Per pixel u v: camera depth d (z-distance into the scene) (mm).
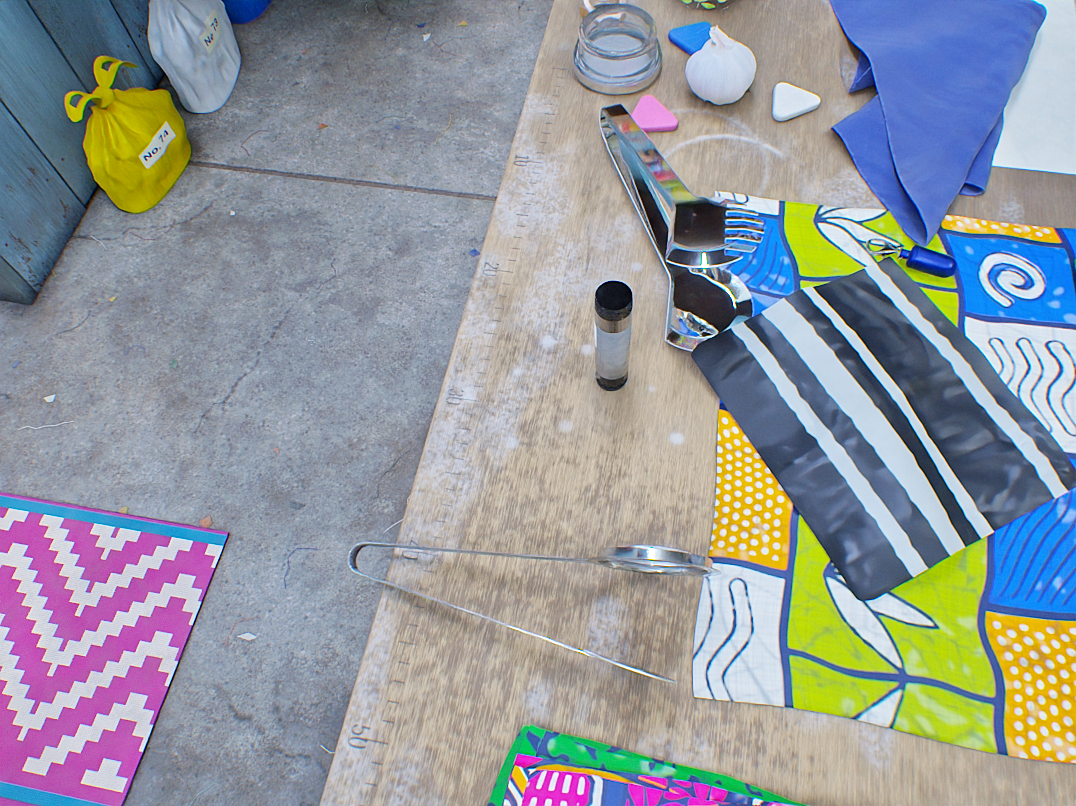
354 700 439
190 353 1580
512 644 450
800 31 673
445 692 439
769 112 631
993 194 585
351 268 1662
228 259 1685
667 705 432
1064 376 513
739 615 452
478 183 1755
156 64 1911
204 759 1235
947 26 642
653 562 461
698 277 557
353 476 1445
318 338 1585
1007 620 444
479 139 1816
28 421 1523
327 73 1936
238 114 1882
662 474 493
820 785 411
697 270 559
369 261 1668
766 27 677
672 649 445
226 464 1466
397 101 1882
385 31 1998
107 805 1205
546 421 513
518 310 554
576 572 467
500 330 547
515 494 491
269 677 1288
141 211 1749
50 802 1210
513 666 444
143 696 1276
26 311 1643
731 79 605
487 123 1838
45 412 1531
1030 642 438
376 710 436
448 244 1681
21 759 1240
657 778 405
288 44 1989
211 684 1287
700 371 526
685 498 486
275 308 1622
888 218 576
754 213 495
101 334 1609
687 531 476
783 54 661
